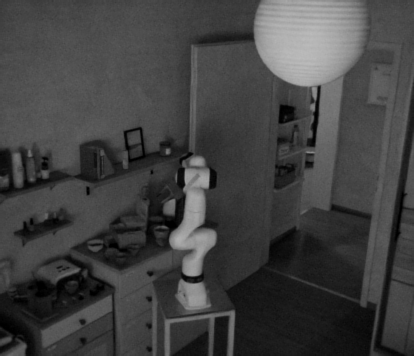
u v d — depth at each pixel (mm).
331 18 1726
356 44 1789
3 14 2677
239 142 4222
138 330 3327
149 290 3326
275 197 5273
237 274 4642
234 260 4552
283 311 4302
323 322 4174
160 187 3895
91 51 3148
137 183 3697
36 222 3108
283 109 4680
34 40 2842
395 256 3520
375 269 4272
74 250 3295
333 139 6078
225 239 4370
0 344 2530
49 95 2989
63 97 3065
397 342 3654
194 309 2881
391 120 3906
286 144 4854
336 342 3938
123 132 3490
